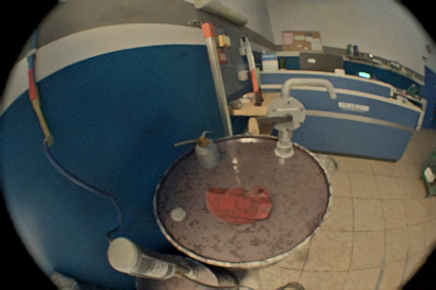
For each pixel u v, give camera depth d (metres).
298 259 0.708
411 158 1.018
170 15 0.372
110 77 0.287
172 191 0.452
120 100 0.341
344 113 1.217
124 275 0.280
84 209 0.239
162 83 0.473
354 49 1.645
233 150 0.611
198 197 0.418
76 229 0.190
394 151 1.053
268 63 1.276
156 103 0.471
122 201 0.372
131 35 0.284
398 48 0.904
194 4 0.446
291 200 0.357
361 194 1.009
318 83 0.362
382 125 1.022
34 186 0.092
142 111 0.424
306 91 1.283
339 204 1.018
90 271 0.150
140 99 0.406
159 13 0.324
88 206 0.254
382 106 0.917
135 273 0.152
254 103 0.901
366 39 1.391
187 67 0.568
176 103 0.561
